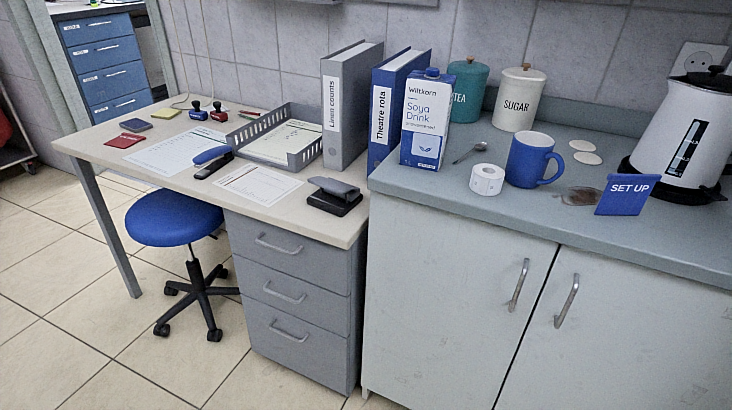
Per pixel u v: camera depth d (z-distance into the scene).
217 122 1.422
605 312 0.756
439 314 0.956
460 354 0.995
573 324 0.802
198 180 1.090
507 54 1.077
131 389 1.352
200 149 1.243
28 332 1.526
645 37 0.932
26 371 1.394
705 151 0.726
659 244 0.667
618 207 0.722
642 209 0.754
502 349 0.923
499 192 0.784
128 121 1.373
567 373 0.875
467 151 0.935
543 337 0.853
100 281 1.758
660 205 0.768
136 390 1.350
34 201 2.244
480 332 0.927
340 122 1.068
